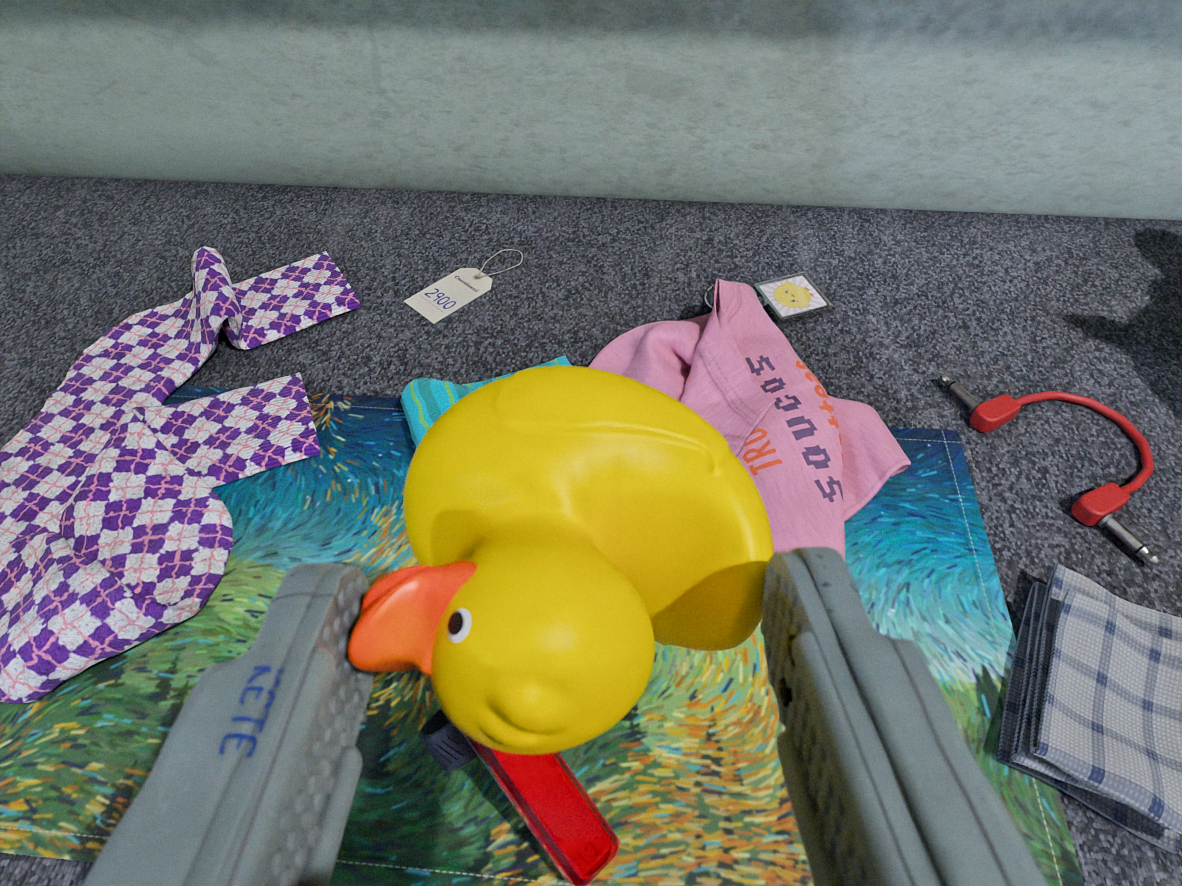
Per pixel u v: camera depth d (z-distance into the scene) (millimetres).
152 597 370
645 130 568
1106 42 492
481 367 486
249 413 449
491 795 318
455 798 318
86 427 444
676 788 319
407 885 297
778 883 296
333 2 516
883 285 534
